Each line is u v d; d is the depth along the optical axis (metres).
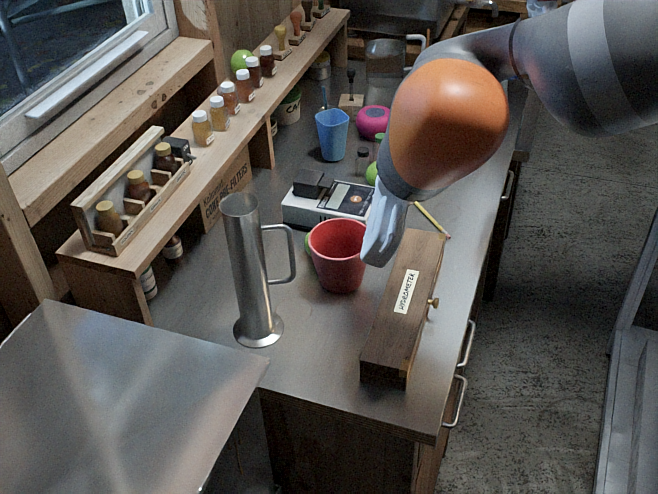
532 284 2.413
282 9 1.892
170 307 1.141
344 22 1.684
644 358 1.858
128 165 1.051
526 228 2.651
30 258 0.989
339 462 1.095
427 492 1.441
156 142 1.125
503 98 0.712
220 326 1.104
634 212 2.704
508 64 0.752
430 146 0.714
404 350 0.988
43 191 0.986
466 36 0.759
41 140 1.063
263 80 1.430
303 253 1.235
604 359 2.145
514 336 2.230
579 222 2.668
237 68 1.399
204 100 1.476
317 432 1.059
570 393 2.050
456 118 0.685
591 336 2.219
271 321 1.072
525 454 1.898
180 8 1.347
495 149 0.717
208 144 1.243
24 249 0.973
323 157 1.464
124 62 1.236
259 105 1.348
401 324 1.027
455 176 0.760
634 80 0.577
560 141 3.119
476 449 1.915
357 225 1.152
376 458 1.048
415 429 0.943
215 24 1.375
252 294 1.008
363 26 1.894
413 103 0.711
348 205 1.249
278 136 1.547
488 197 1.345
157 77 1.250
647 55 0.566
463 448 1.919
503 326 2.265
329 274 1.113
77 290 1.069
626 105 0.595
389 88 1.704
